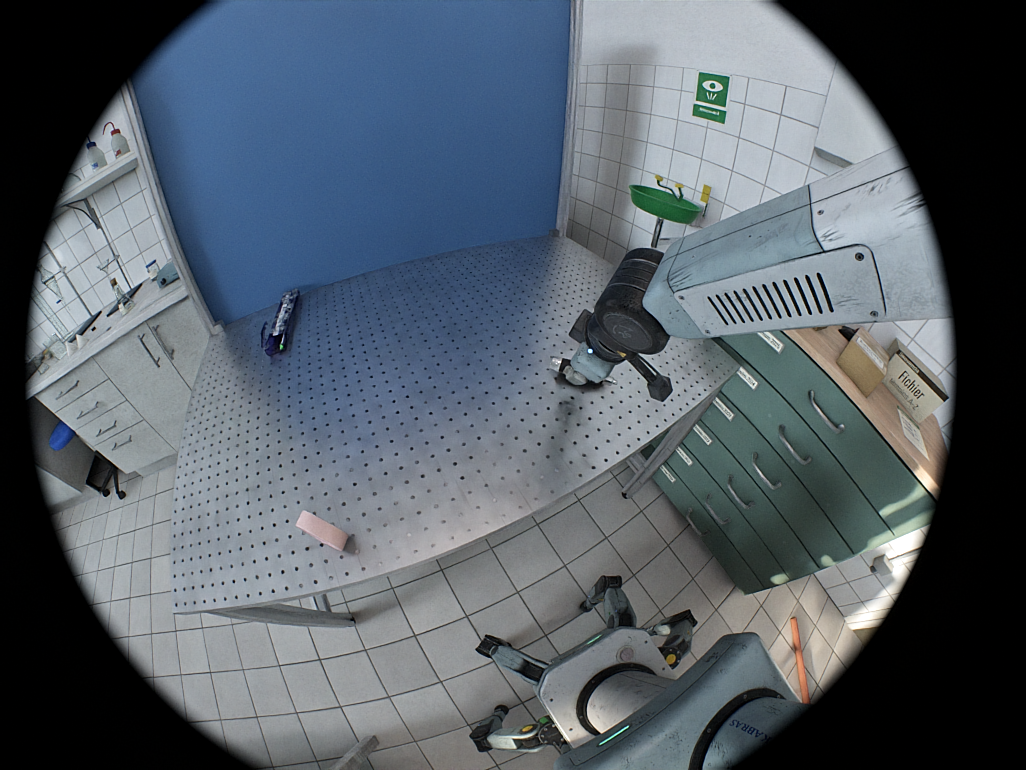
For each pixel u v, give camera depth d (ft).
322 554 1.068
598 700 1.068
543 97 2.251
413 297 2.492
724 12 1.121
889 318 0.171
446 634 2.526
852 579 1.507
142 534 2.357
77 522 1.802
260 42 0.877
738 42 1.279
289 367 1.890
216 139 1.232
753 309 0.424
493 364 1.931
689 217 2.751
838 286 0.231
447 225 2.898
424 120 2.048
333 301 2.476
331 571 1.019
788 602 2.048
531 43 1.750
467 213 2.902
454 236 3.019
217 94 0.981
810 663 1.236
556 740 0.986
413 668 2.174
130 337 1.953
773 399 1.872
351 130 1.834
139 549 2.153
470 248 3.174
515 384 1.817
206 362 1.920
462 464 1.449
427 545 1.157
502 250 3.142
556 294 2.526
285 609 1.475
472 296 2.477
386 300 2.449
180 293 2.141
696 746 0.303
